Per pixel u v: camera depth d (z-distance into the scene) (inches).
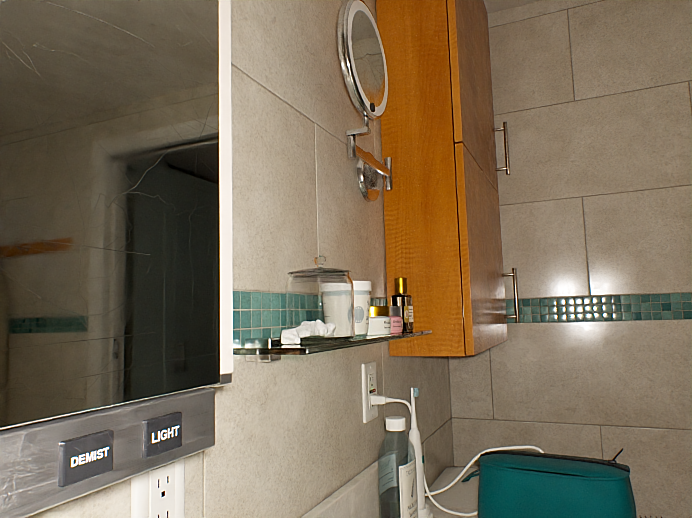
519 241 65.50
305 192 34.33
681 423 57.05
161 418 13.88
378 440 43.17
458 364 67.26
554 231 63.94
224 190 17.23
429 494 40.13
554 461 35.31
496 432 64.70
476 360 66.39
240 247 27.21
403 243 47.05
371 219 45.28
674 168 59.35
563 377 62.17
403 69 48.47
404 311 39.81
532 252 64.76
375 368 43.08
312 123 36.00
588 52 64.09
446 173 45.99
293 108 33.66
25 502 10.56
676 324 58.01
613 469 33.60
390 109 48.66
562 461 35.20
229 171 17.55
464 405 66.53
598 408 60.41
